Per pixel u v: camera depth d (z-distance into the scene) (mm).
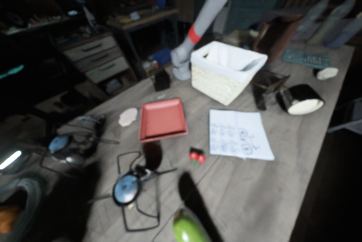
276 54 437
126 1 2145
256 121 323
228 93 336
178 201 238
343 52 517
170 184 259
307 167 253
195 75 404
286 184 238
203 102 407
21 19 1317
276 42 406
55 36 963
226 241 197
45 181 289
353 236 649
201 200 235
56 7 1655
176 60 414
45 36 1463
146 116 378
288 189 233
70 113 1216
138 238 210
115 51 1101
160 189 254
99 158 314
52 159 325
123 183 177
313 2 1499
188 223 160
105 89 1364
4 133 1412
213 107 388
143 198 247
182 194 245
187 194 244
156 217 218
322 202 749
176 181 261
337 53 516
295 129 311
